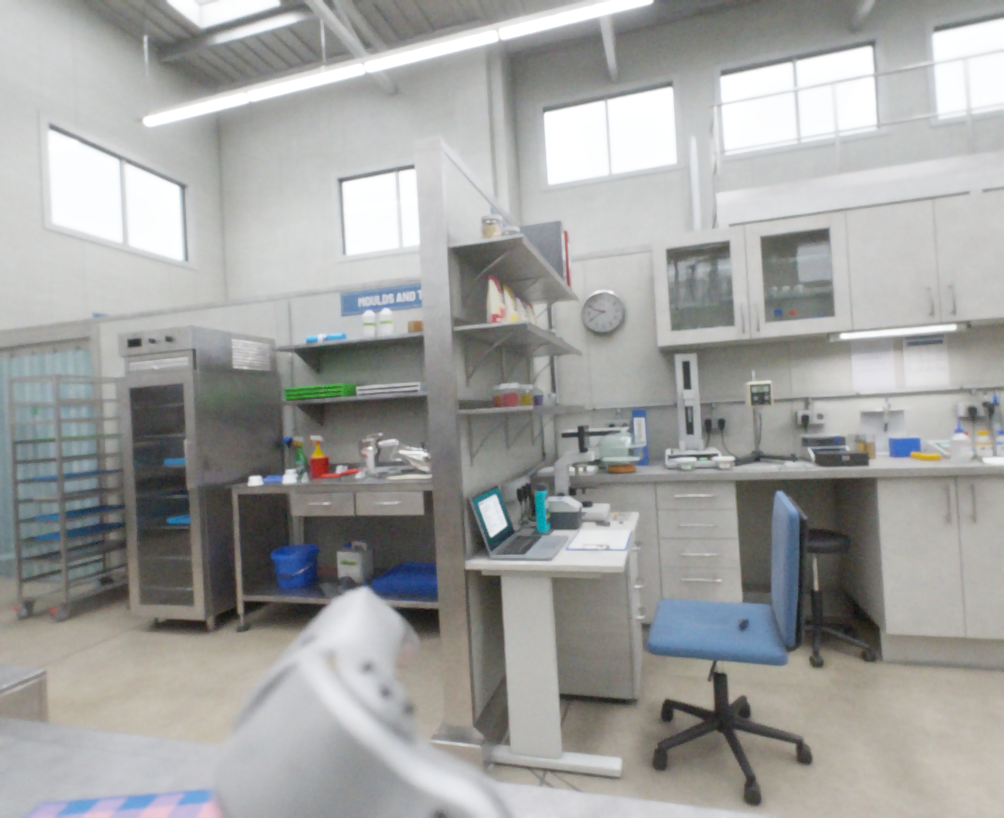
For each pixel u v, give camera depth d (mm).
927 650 2511
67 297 6081
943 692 2266
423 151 1980
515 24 5373
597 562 1858
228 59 7726
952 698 2219
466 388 2080
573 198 7692
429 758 177
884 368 3090
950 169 5435
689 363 3111
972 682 2330
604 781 1843
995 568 2386
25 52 5814
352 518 3995
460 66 7275
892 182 5568
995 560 2386
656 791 1782
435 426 1972
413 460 3337
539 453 3146
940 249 2743
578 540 2166
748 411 3283
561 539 2150
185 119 7747
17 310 5605
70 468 6010
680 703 2126
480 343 2265
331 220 7803
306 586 3497
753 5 7063
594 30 7275
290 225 7983
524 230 2797
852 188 5663
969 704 2170
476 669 2015
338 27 6212
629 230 7490
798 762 1883
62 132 6190
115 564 4591
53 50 6088
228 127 8263
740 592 2661
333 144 7788
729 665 2600
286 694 168
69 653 3200
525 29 5374
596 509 2532
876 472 2470
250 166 8162
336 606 269
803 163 6917
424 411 3840
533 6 7047
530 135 7851
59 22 6167
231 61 7772
